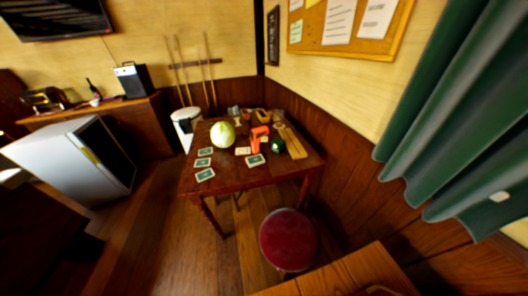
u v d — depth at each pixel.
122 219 1.138
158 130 1.610
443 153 0.260
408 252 0.436
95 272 0.800
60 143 0.859
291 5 0.877
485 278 0.260
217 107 2.147
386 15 0.372
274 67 1.532
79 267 0.814
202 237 1.050
